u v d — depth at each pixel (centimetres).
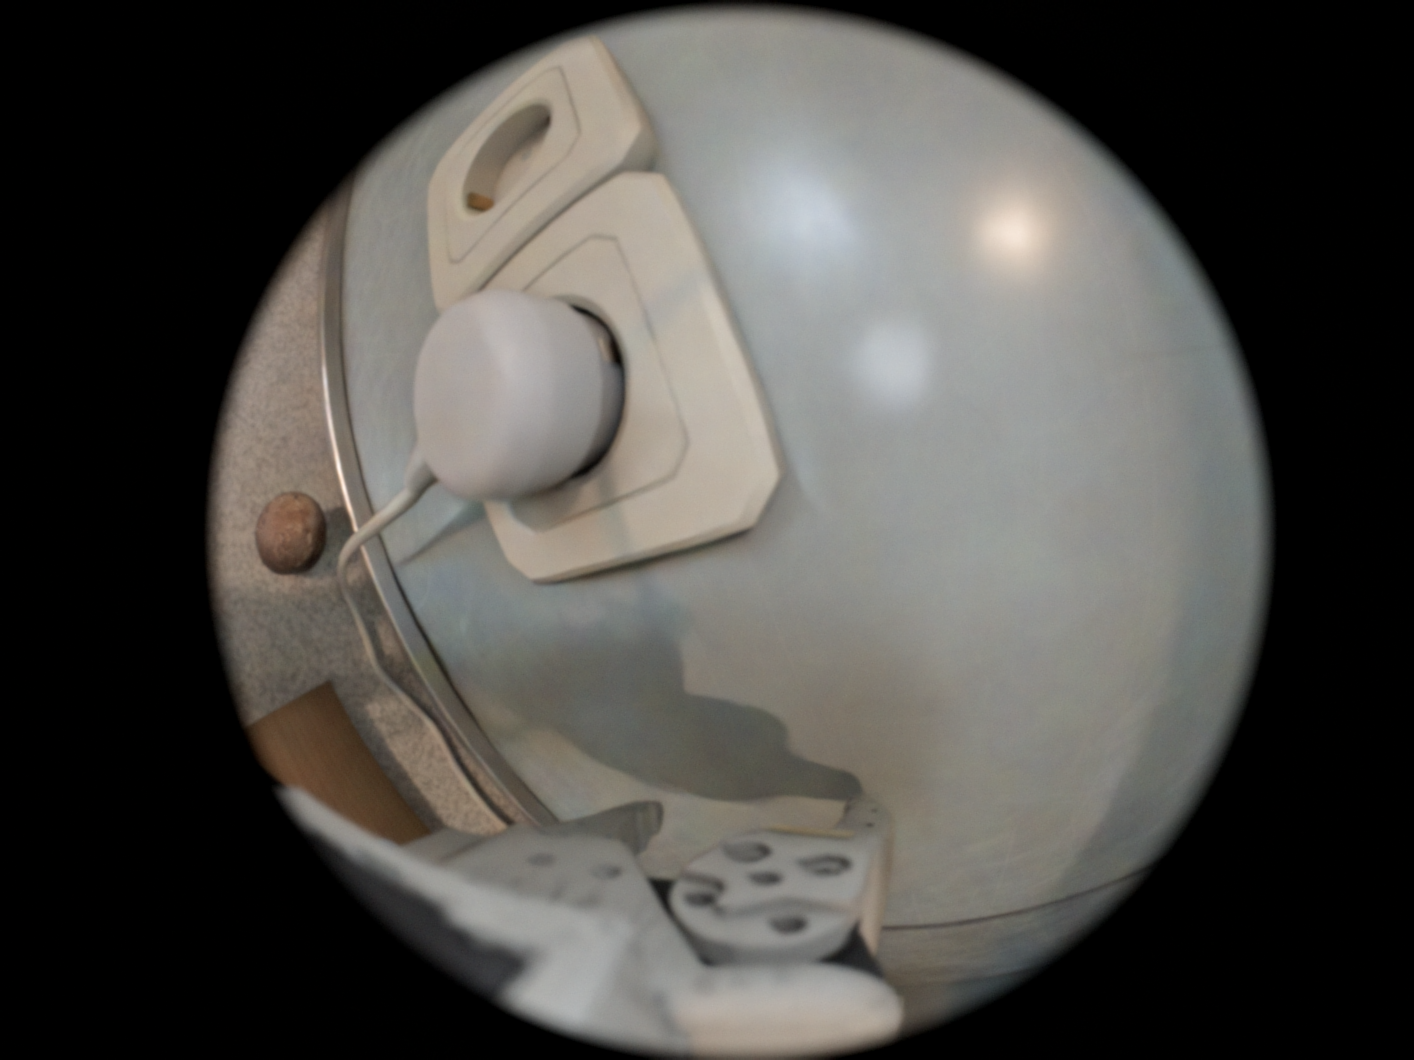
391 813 10.7
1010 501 5.9
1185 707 5.0
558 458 5.5
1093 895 8.5
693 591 8.8
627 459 6.6
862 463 6.7
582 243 5.5
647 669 10.3
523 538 8.3
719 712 10.0
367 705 12.9
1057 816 7.6
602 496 7.0
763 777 10.5
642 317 5.6
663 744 11.4
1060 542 5.7
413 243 8.3
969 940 13.3
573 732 13.4
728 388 5.6
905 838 9.9
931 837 9.5
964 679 7.3
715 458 6.1
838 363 6.2
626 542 7.2
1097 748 6.5
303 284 9.0
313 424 12.1
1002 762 7.7
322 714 9.5
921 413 6.0
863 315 5.7
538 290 6.0
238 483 7.0
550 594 10.6
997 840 8.7
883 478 6.6
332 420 12.4
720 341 5.4
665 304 5.4
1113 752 6.3
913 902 11.8
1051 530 5.8
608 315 5.8
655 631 9.6
